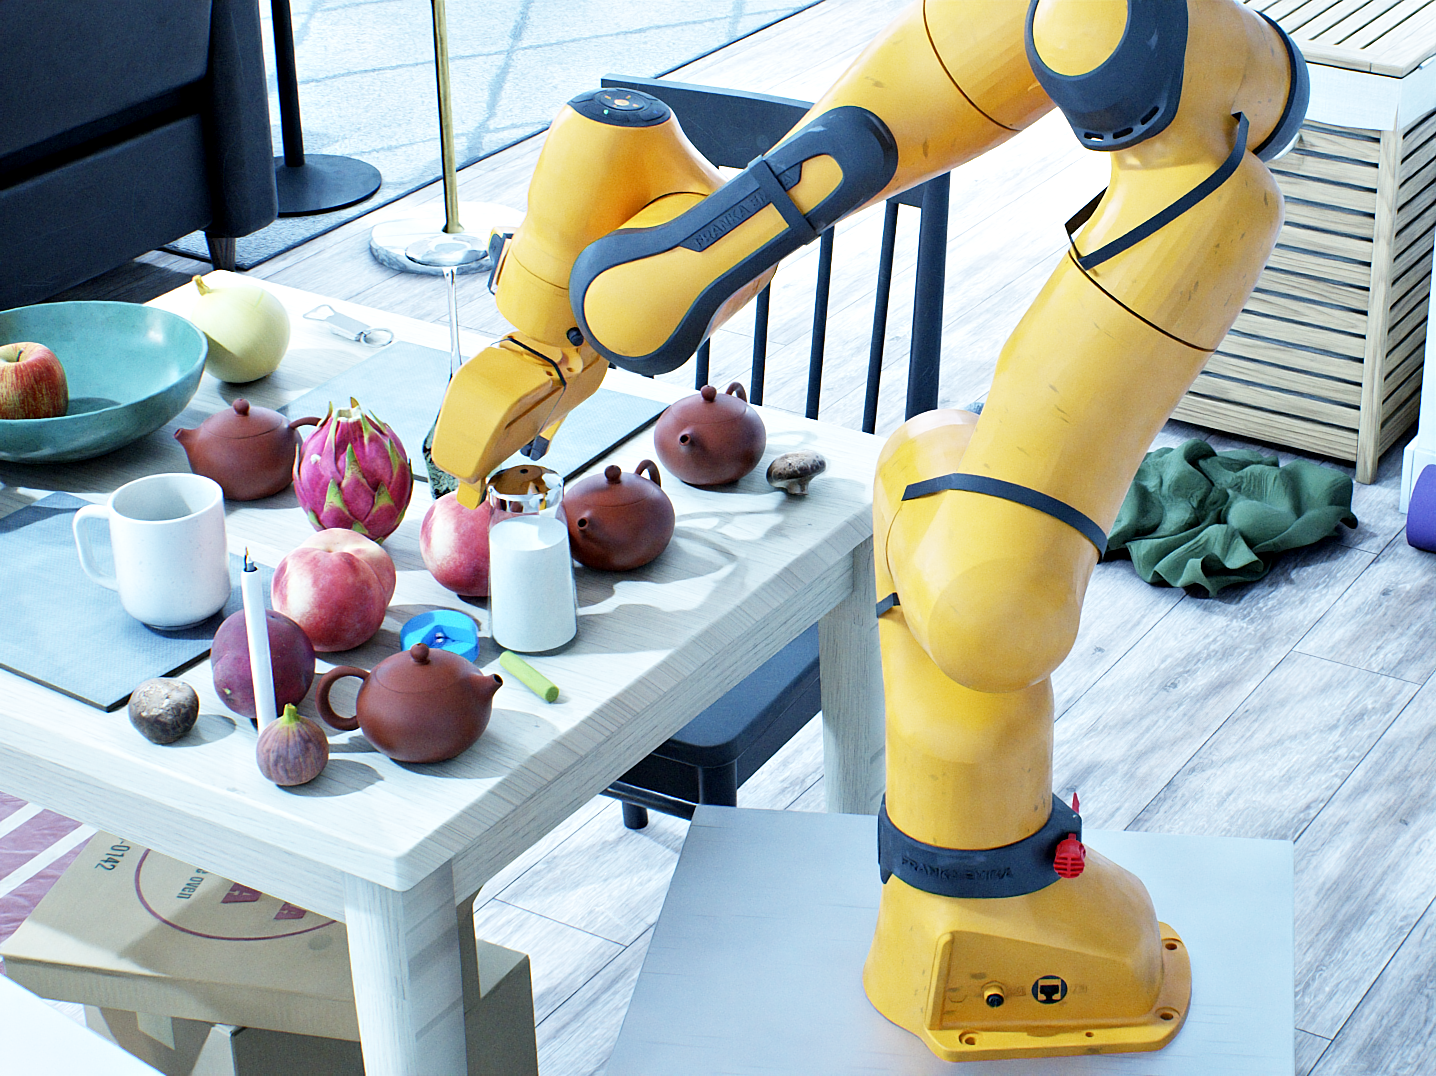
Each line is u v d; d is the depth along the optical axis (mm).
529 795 1919
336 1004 2202
